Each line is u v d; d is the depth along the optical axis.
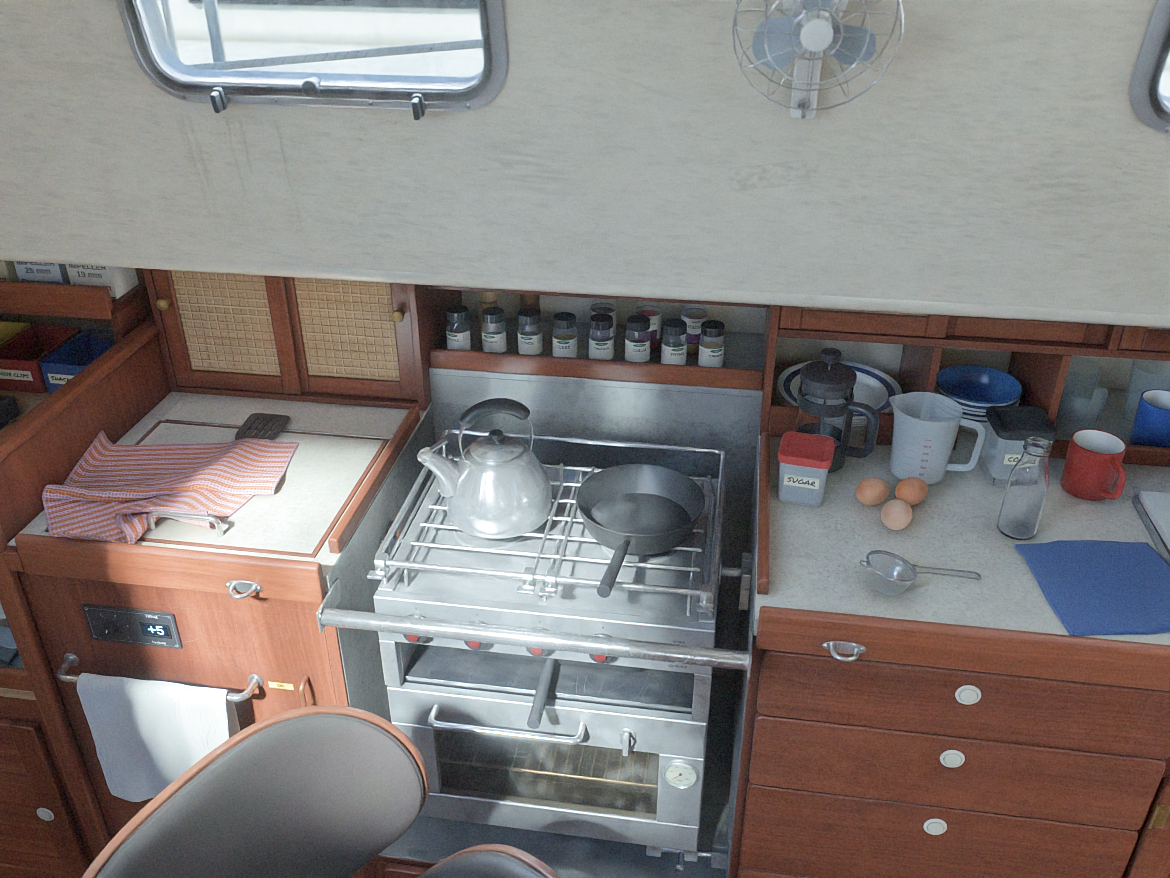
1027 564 1.484
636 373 1.822
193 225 1.420
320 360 1.889
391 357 1.861
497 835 1.801
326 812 1.322
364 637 1.639
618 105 1.212
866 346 1.987
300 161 1.327
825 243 1.290
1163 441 1.723
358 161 1.314
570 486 1.773
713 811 1.844
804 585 1.444
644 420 1.863
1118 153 1.159
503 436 1.609
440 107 1.242
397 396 1.894
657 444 1.762
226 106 1.266
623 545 1.476
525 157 1.275
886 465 1.718
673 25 1.141
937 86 1.141
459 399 1.903
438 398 1.909
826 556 1.502
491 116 1.246
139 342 1.828
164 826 1.119
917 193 1.227
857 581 1.452
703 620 1.465
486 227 1.350
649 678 1.604
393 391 1.889
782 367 2.034
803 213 1.267
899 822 1.508
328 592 1.469
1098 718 1.356
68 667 1.622
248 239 1.421
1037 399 1.761
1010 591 1.432
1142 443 1.744
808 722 1.440
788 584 1.446
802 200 1.256
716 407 1.827
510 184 1.303
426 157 1.296
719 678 2.134
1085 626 1.360
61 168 1.391
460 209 1.338
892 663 1.368
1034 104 1.138
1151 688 1.317
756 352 1.932
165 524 1.577
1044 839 1.480
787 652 1.387
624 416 1.866
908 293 1.319
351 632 1.578
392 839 1.391
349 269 1.428
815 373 1.635
